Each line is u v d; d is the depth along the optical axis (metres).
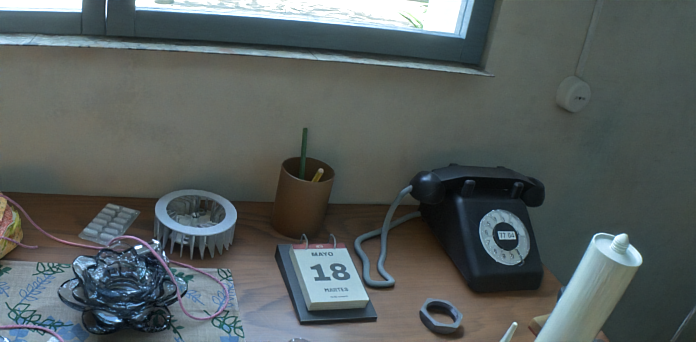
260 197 0.829
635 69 0.728
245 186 0.819
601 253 0.345
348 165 0.805
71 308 0.577
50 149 0.781
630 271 0.329
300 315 0.577
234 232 0.736
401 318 0.583
